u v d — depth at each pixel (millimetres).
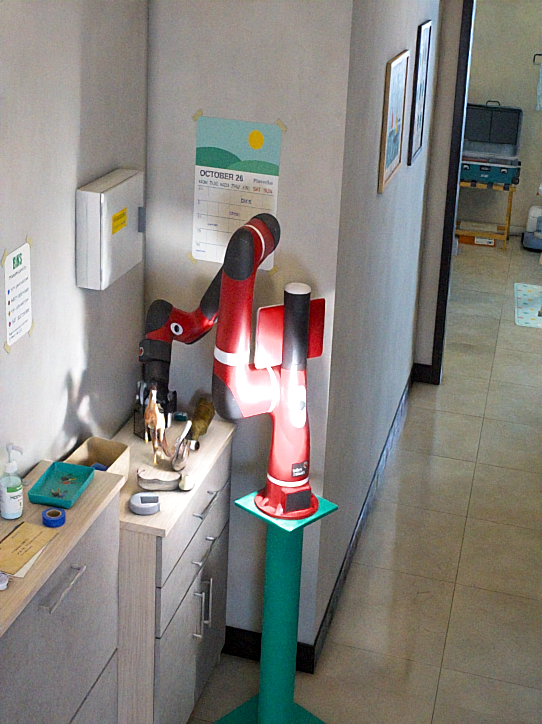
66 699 2937
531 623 4524
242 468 4035
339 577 4566
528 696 4090
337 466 4244
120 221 3412
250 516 4074
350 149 3761
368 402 4942
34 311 3094
